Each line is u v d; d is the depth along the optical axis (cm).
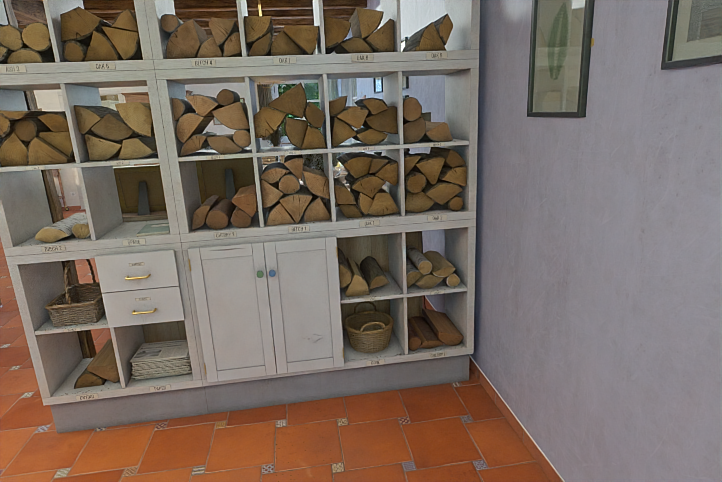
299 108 221.2
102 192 231.5
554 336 185.4
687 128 115.3
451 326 277.2
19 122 206.1
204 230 228.9
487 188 238.1
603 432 159.0
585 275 161.8
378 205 239.8
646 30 125.6
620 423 149.8
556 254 179.0
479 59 234.7
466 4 223.5
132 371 244.7
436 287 257.2
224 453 223.2
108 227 235.2
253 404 255.9
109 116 211.3
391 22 218.6
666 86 120.6
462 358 268.5
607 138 144.7
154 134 220.1
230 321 237.5
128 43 203.8
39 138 208.8
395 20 217.7
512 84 202.6
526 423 216.3
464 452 216.6
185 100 225.9
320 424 240.8
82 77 201.1
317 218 237.1
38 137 209.1
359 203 237.5
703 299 114.8
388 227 238.8
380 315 280.8
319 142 226.3
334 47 224.1
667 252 124.8
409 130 232.0
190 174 239.0
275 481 204.7
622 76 136.0
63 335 252.1
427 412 246.2
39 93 822.2
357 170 235.8
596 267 155.4
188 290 231.6
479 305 262.3
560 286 178.1
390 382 265.4
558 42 165.1
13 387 288.5
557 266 179.0
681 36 114.0
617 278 145.5
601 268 152.8
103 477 211.7
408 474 205.1
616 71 138.3
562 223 173.2
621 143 138.7
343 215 247.6
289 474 208.3
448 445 221.5
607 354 153.4
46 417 257.2
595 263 155.7
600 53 144.7
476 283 264.1
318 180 233.9
